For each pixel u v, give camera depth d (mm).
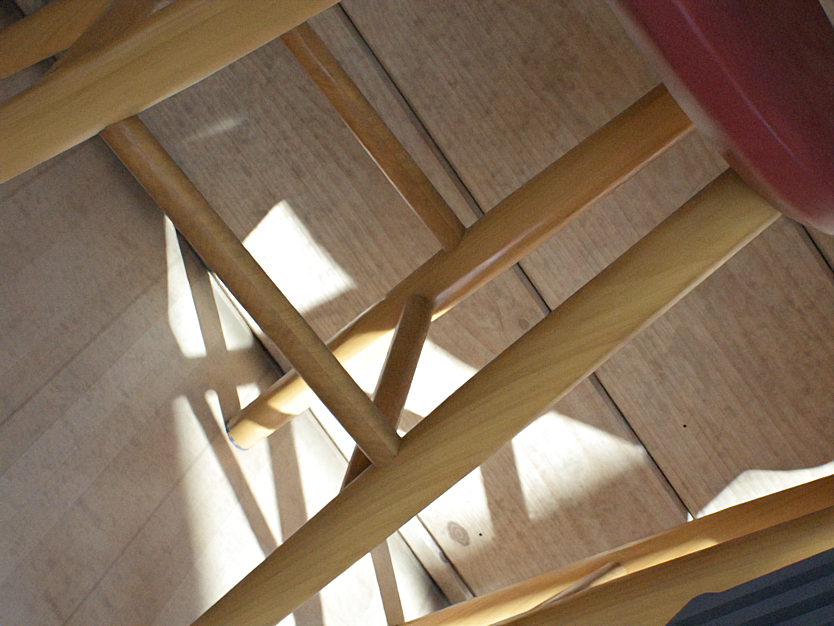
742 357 1137
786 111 697
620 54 1086
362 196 1161
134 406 1061
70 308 1057
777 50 766
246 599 847
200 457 1092
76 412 1011
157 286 1149
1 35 1020
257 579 845
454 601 1252
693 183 1104
